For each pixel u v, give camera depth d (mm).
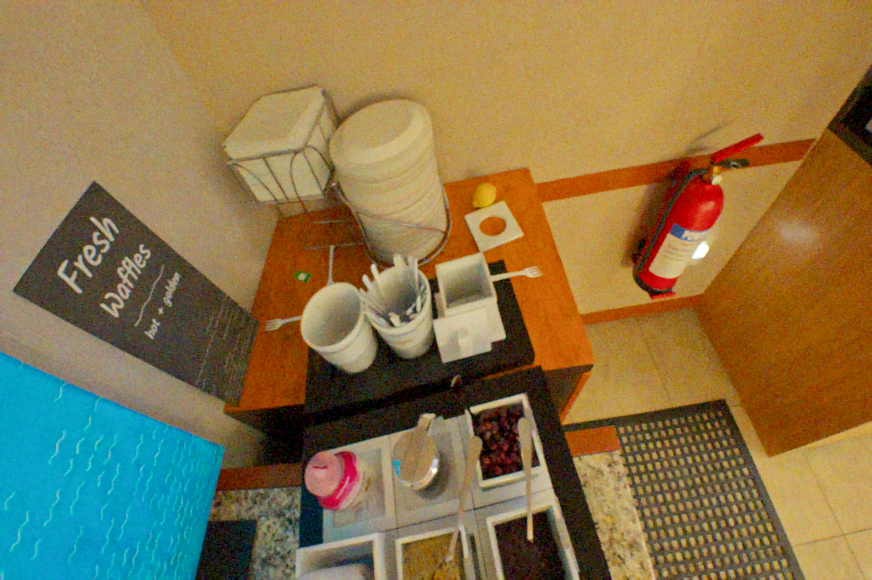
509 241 754
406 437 405
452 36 640
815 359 928
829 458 1091
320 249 856
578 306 1446
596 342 1515
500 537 391
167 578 415
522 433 411
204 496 500
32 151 372
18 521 272
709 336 1415
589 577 395
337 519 490
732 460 1164
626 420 1311
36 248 370
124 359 471
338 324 647
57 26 406
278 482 562
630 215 1042
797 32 633
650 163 891
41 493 295
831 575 927
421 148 593
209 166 703
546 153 856
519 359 567
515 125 792
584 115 780
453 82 708
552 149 848
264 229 894
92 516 338
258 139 580
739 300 1221
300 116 596
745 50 666
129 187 508
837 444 1106
